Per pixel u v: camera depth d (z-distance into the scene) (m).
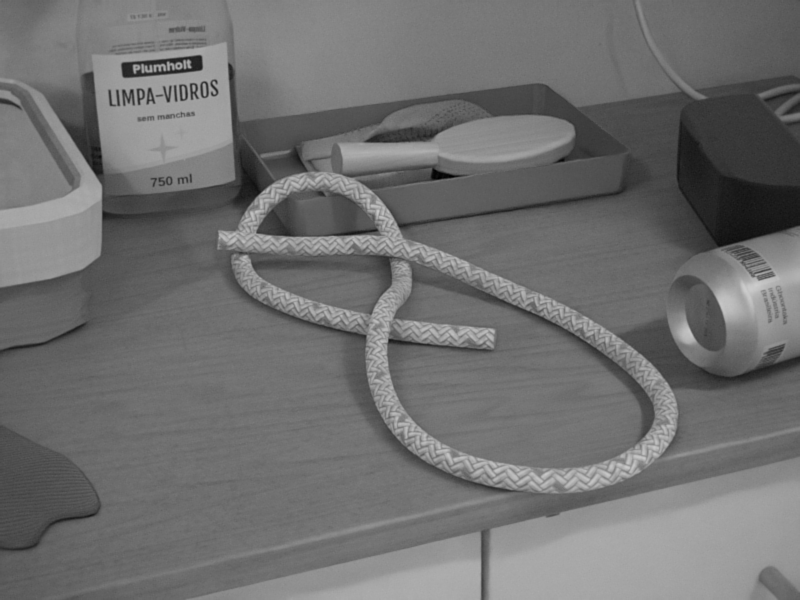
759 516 0.864
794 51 1.327
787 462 0.856
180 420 0.848
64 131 0.994
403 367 0.895
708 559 0.863
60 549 0.748
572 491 0.781
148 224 1.070
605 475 0.782
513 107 1.214
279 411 0.855
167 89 1.038
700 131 1.059
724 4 1.286
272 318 0.949
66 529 0.762
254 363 0.901
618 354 0.885
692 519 0.848
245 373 0.891
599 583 0.843
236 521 0.766
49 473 0.796
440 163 1.073
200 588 0.741
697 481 0.839
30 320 0.911
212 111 1.054
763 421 0.839
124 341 0.926
